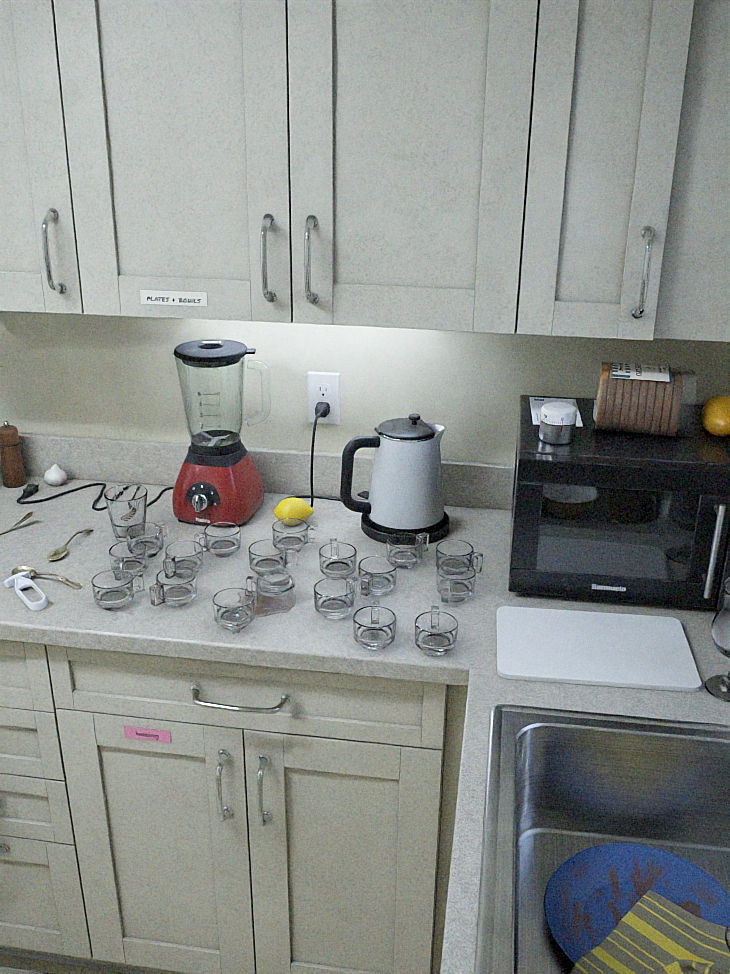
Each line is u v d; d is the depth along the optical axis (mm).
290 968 1856
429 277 1584
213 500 1924
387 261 1584
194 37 1493
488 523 1988
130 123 1560
